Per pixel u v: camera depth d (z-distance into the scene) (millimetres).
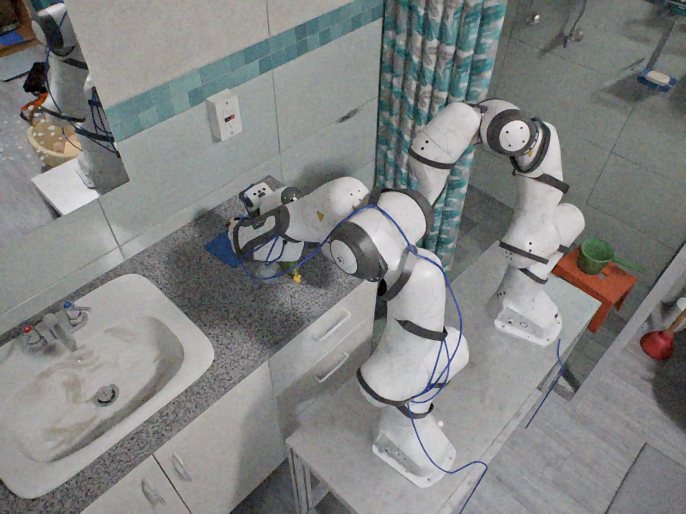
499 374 1507
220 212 1683
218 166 1615
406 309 968
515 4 2268
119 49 1194
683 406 2197
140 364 1448
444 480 1311
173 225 1610
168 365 1439
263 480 1971
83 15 1099
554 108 2401
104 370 1425
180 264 1538
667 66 1987
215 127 1496
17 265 1299
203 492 1551
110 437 1183
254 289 1483
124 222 1468
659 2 1895
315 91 1753
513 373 1510
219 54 1398
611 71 2139
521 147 1191
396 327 1014
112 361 1436
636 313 1717
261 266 1539
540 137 1241
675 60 1958
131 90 1269
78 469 1143
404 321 986
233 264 1536
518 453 2055
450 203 2072
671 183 2213
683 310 2181
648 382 2267
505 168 2779
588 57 2173
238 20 1384
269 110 1646
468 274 1747
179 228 1633
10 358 1308
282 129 1735
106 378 1419
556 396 2216
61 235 1344
